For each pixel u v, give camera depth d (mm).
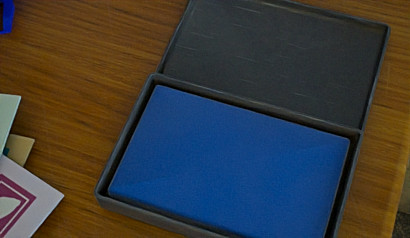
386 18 347
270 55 335
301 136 297
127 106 326
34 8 362
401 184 301
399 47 337
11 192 295
